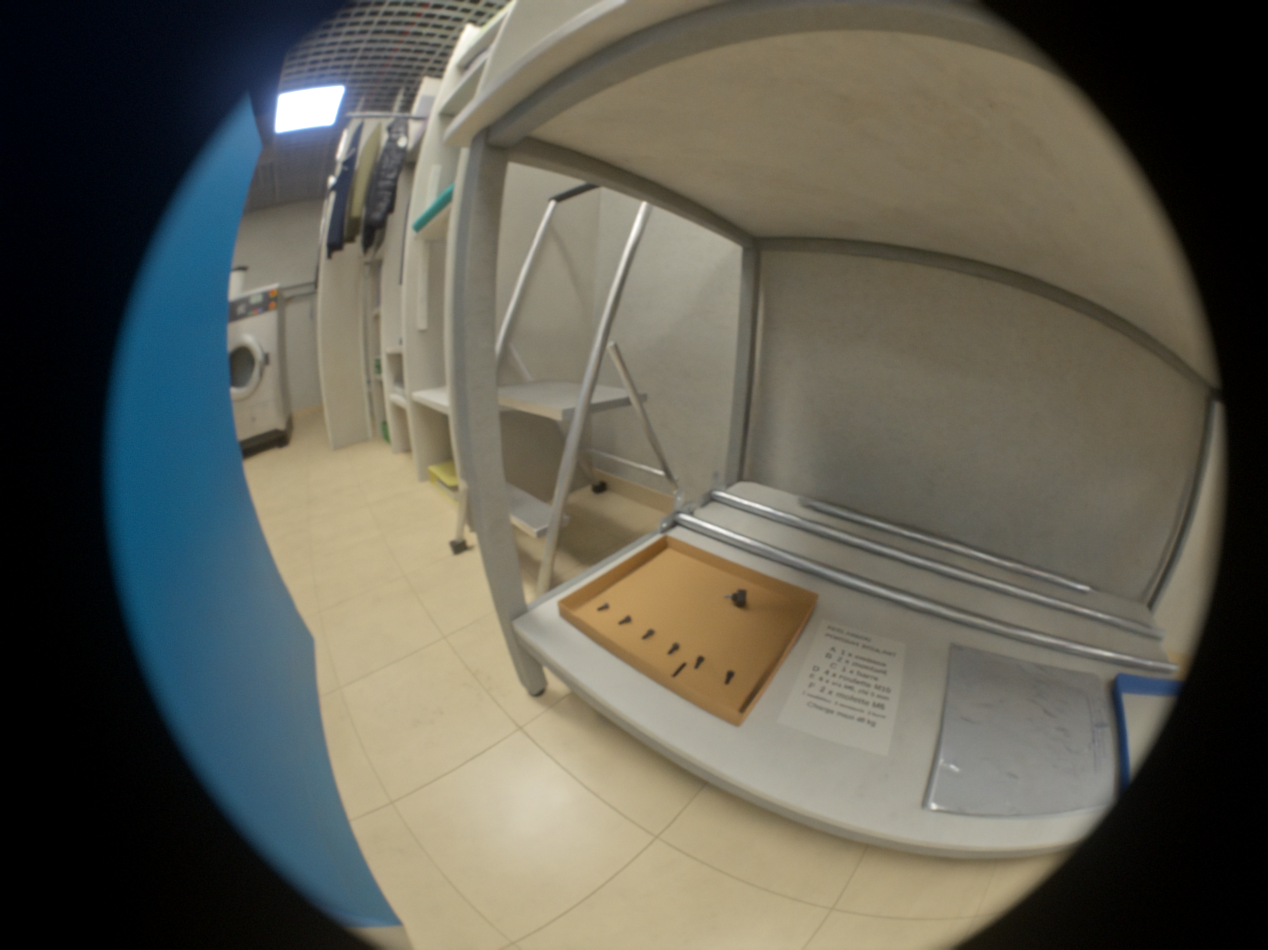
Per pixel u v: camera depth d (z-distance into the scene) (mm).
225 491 267
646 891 233
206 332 180
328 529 945
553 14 489
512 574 466
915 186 306
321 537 891
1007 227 280
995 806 128
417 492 1305
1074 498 468
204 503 191
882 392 766
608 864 274
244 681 160
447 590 806
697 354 1053
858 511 877
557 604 490
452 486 1299
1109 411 355
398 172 972
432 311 1230
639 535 1143
